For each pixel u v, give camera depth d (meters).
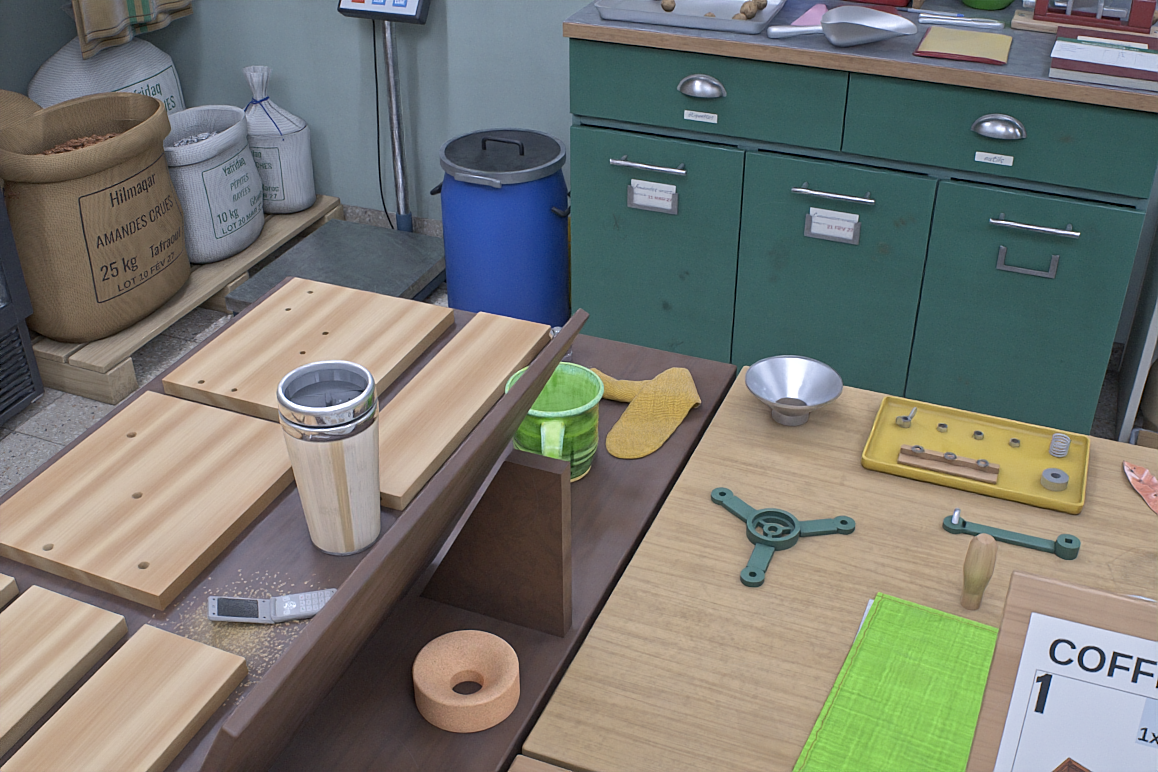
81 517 1.162
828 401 1.278
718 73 2.461
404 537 0.708
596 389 1.225
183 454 1.251
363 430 1.072
